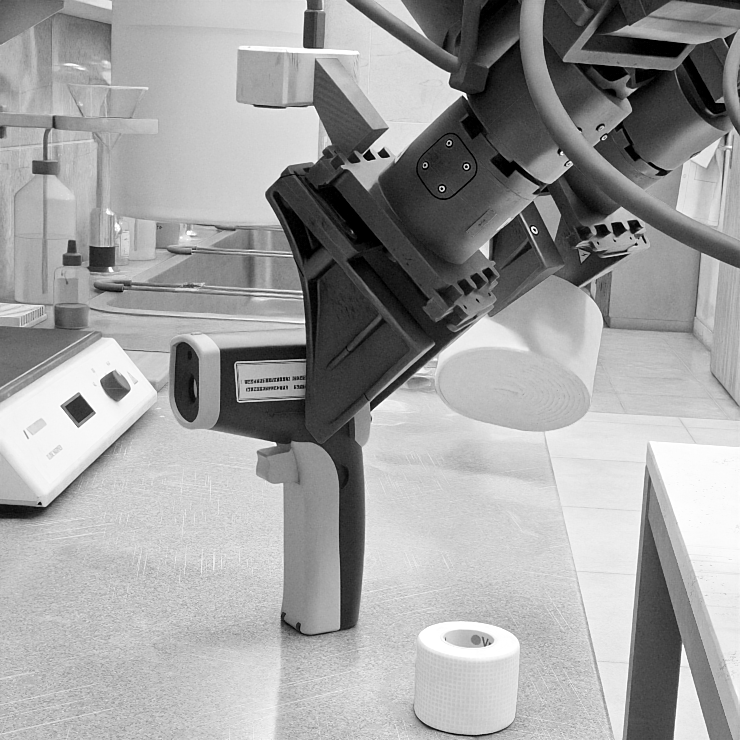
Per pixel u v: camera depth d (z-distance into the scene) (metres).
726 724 0.585
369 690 0.645
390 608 0.750
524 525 0.909
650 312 7.705
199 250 2.287
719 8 0.566
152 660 0.667
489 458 1.077
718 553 0.744
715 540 0.766
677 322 7.706
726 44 0.846
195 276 2.312
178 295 2.178
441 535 0.880
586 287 9.393
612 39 0.598
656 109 0.894
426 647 0.607
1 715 0.602
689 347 7.218
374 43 5.294
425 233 0.636
